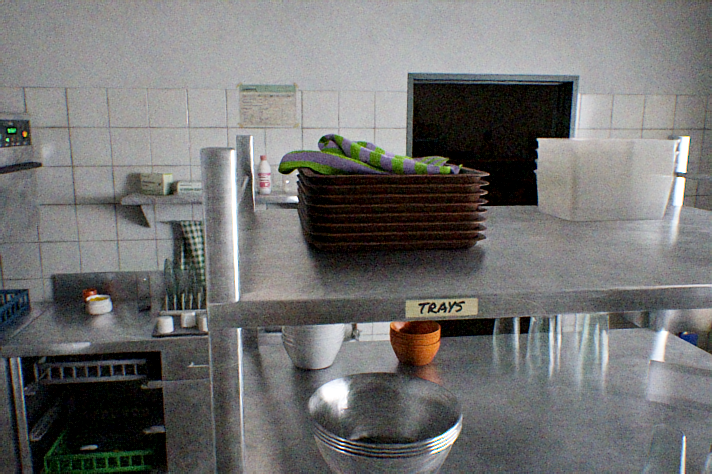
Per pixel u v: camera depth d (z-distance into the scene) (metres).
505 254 0.945
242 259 0.903
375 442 0.998
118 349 2.549
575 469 0.959
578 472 0.951
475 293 0.732
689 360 1.403
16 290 2.997
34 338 2.595
